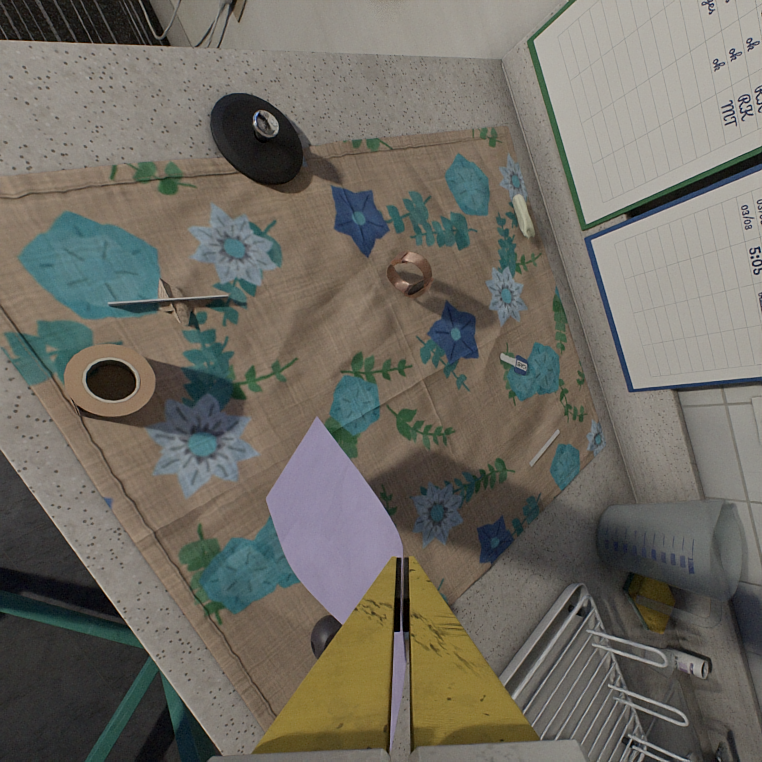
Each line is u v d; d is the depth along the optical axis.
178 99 0.320
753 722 0.755
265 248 0.354
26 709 0.902
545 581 0.560
